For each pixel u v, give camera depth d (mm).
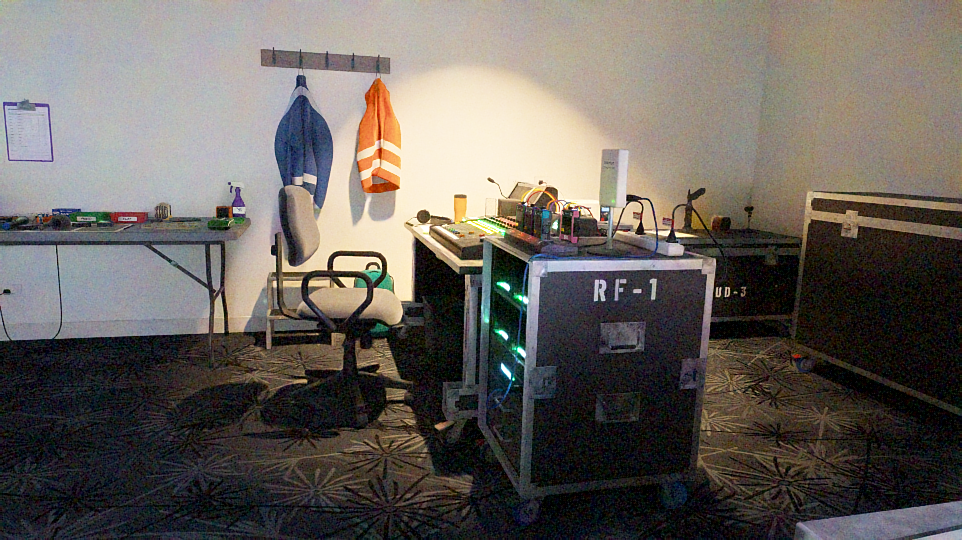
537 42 4271
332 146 4056
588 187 4535
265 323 4132
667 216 4728
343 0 3931
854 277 3260
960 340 2725
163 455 2439
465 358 2546
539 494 1975
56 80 3631
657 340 1988
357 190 4145
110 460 2388
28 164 3666
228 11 3786
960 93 3290
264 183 3998
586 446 1989
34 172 3680
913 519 770
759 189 4791
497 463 2433
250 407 2916
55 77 3627
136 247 3879
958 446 2736
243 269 4054
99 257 3839
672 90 4568
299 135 3869
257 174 3979
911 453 2655
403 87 4107
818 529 743
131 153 3787
